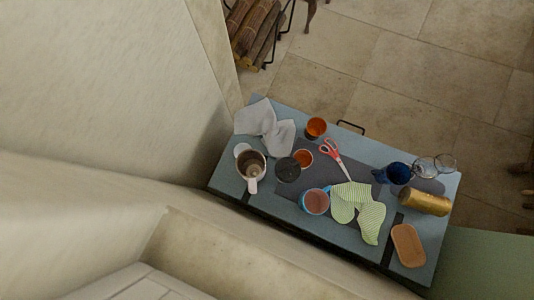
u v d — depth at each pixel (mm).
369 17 1630
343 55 1577
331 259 772
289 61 1575
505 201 1374
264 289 422
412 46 1581
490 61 1552
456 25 1604
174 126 758
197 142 993
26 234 205
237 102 1305
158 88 606
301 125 936
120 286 338
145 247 431
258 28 1370
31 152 387
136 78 523
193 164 1055
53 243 235
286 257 453
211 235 441
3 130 343
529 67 1534
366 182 882
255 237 520
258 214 1372
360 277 663
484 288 737
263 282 424
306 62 1572
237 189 887
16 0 305
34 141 384
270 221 1240
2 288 209
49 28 344
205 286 424
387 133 1464
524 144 1438
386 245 838
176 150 840
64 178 327
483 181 1398
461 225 1349
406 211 863
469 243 837
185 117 803
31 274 229
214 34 767
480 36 1584
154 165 741
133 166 642
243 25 1399
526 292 645
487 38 1580
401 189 860
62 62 374
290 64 1571
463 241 861
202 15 664
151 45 527
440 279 886
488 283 732
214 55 823
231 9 1439
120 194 369
